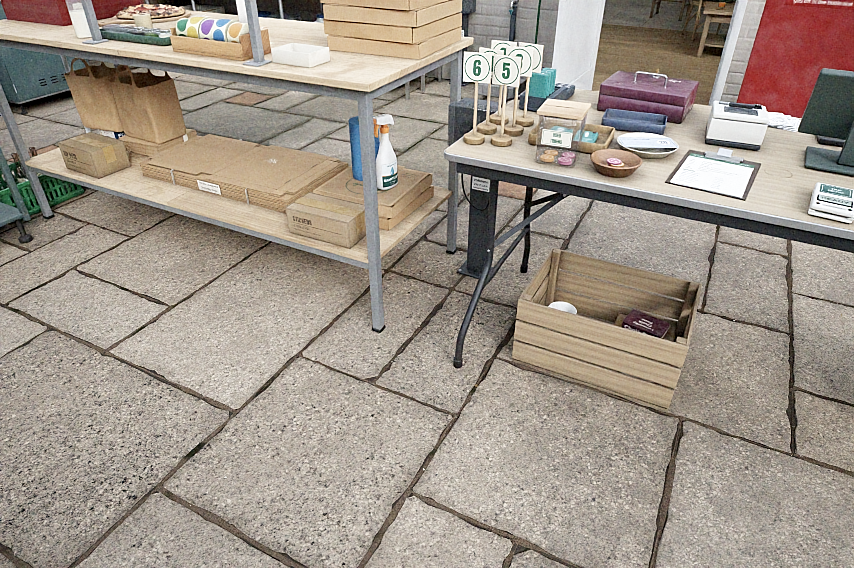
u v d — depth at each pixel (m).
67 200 2.957
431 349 1.964
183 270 2.389
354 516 1.432
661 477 1.523
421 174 2.228
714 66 5.290
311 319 2.106
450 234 2.437
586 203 2.901
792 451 1.596
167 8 2.487
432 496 1.480
